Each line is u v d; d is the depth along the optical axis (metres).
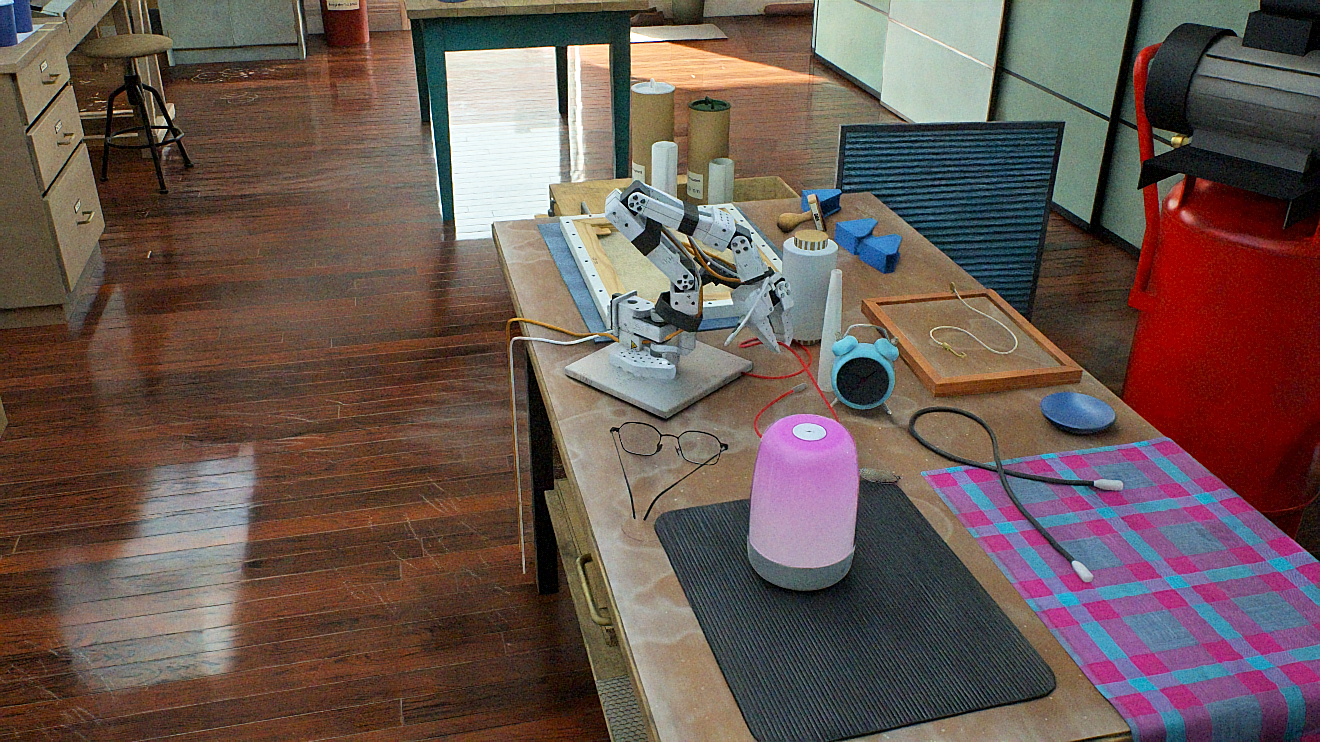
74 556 2.383
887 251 1.779
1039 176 3.058
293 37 6.222
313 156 4.776
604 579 1.126
